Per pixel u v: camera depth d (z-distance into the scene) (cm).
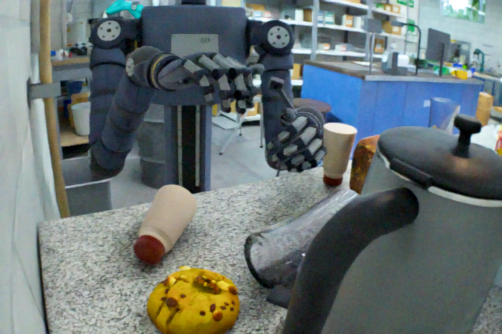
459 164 17.1
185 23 86.6
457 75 306.9
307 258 16.1
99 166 77.7
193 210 48.1
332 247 15.4
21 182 41.4
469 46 758.9
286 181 65.5
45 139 129.5
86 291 36.5
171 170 120.9
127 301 35.8
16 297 22.8
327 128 60.4
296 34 430.2
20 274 27.3
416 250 17.6
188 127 115.8
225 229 50.4
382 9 433.0
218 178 273.1
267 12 362.2
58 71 262.1
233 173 282.3
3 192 27.7
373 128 239.8
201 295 32.5
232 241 47.7
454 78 285.8
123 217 52.0
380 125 243.8
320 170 70.6
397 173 18.8
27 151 54.8
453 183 15.8
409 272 18.0
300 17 384.6
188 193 48.0
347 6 436.7
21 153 45.7
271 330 32.8
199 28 87.5
